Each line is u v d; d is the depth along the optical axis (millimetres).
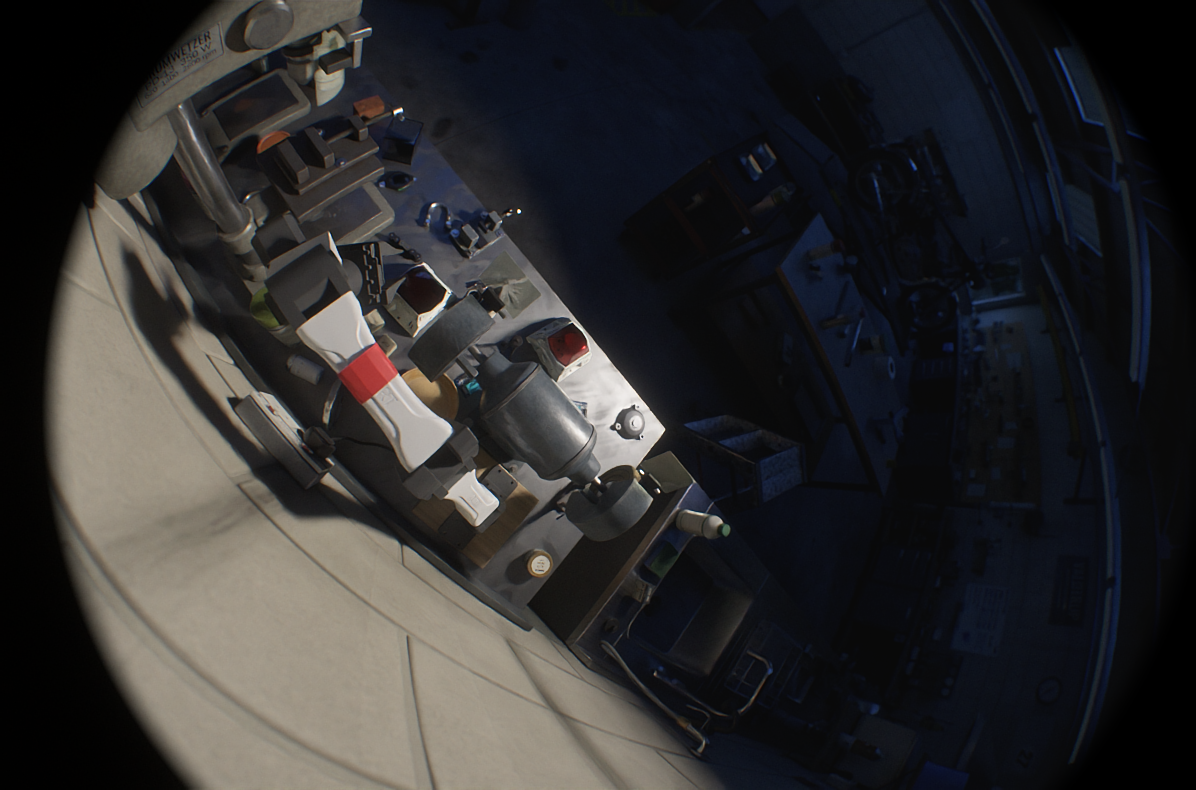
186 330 301
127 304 163
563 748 289
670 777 356
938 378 4886
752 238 1607
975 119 2631
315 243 274
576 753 294
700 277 2506
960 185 3362
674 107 2550
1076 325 2872
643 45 2434
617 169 2167
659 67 2511
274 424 355
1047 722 1401
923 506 4416
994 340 5264
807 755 1422
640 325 2182
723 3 3493
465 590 660
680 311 2249
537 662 552
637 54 2380
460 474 460
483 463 772
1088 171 1527
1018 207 2950
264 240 251
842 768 1012
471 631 462
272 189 402
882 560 3778
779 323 2576
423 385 722
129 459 103
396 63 1353
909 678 2742
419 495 341
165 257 326
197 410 231
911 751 889
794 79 3740
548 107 1900
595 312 2016
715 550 1173
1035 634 2159
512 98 1764
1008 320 5287
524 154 1807
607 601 937
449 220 752
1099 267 2740
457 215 774
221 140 406
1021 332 4837
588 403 947
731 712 671
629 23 2371
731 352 2265
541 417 611
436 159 740
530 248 1817
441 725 198
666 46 2607
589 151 2054
